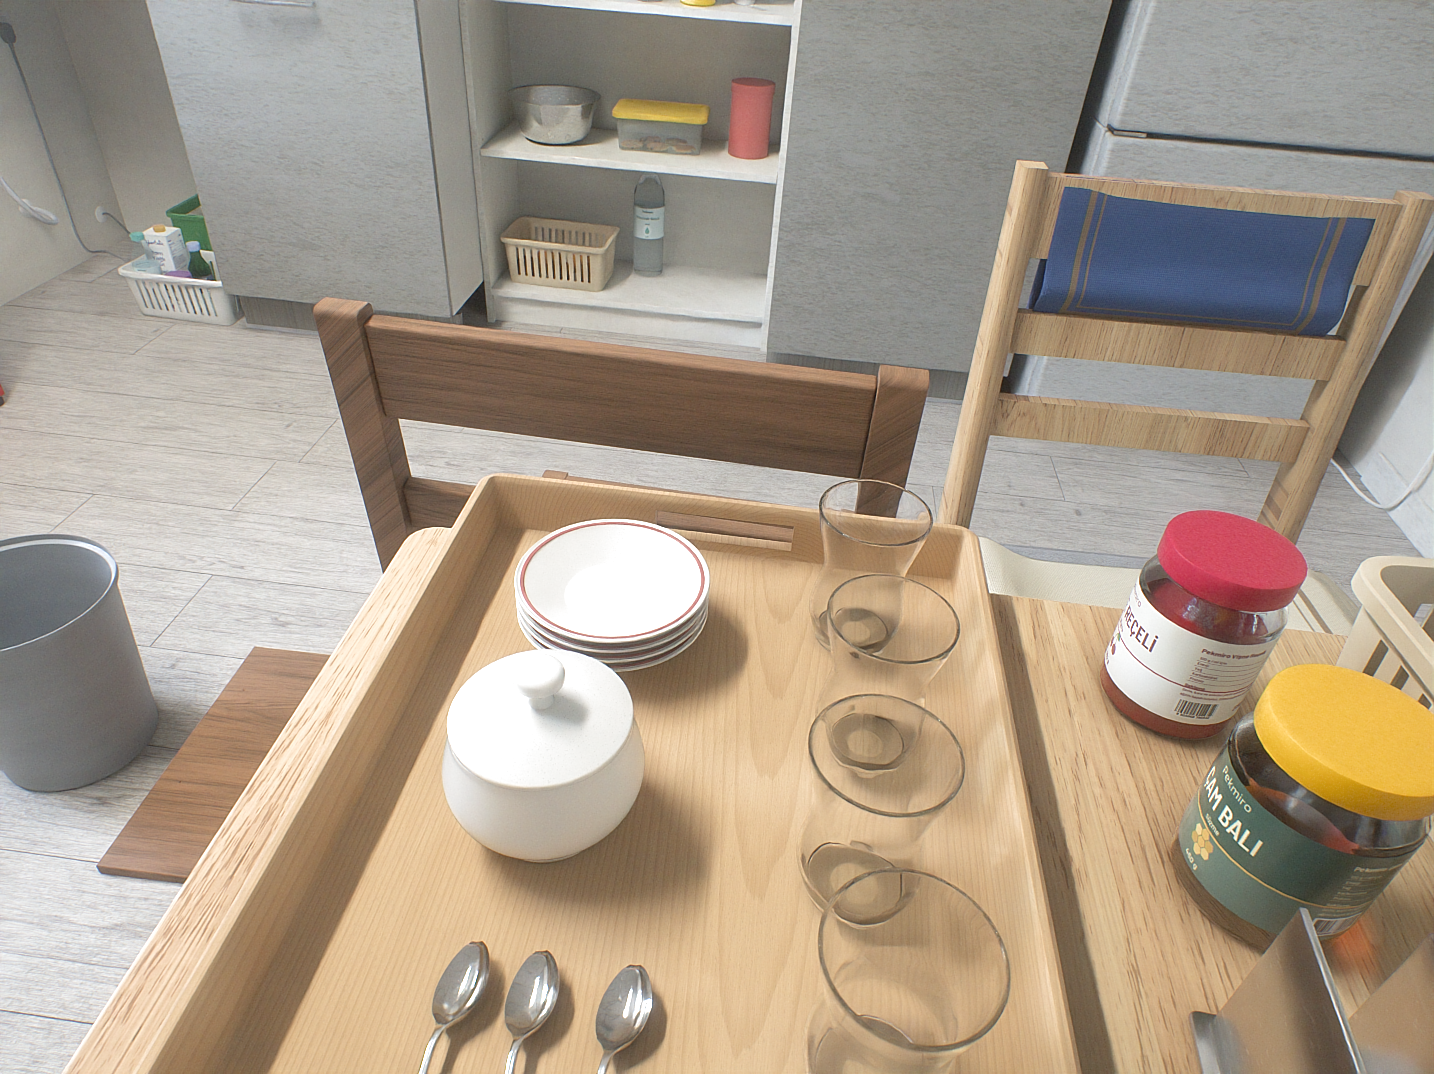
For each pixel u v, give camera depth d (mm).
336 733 427
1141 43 1751
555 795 379
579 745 387
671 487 2026
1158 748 508
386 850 424
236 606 1646
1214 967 408
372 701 450
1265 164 1845
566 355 634
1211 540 477
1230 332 1029
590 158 2351
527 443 2136
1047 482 2131
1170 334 1035
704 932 401
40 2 2559
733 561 608
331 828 421
